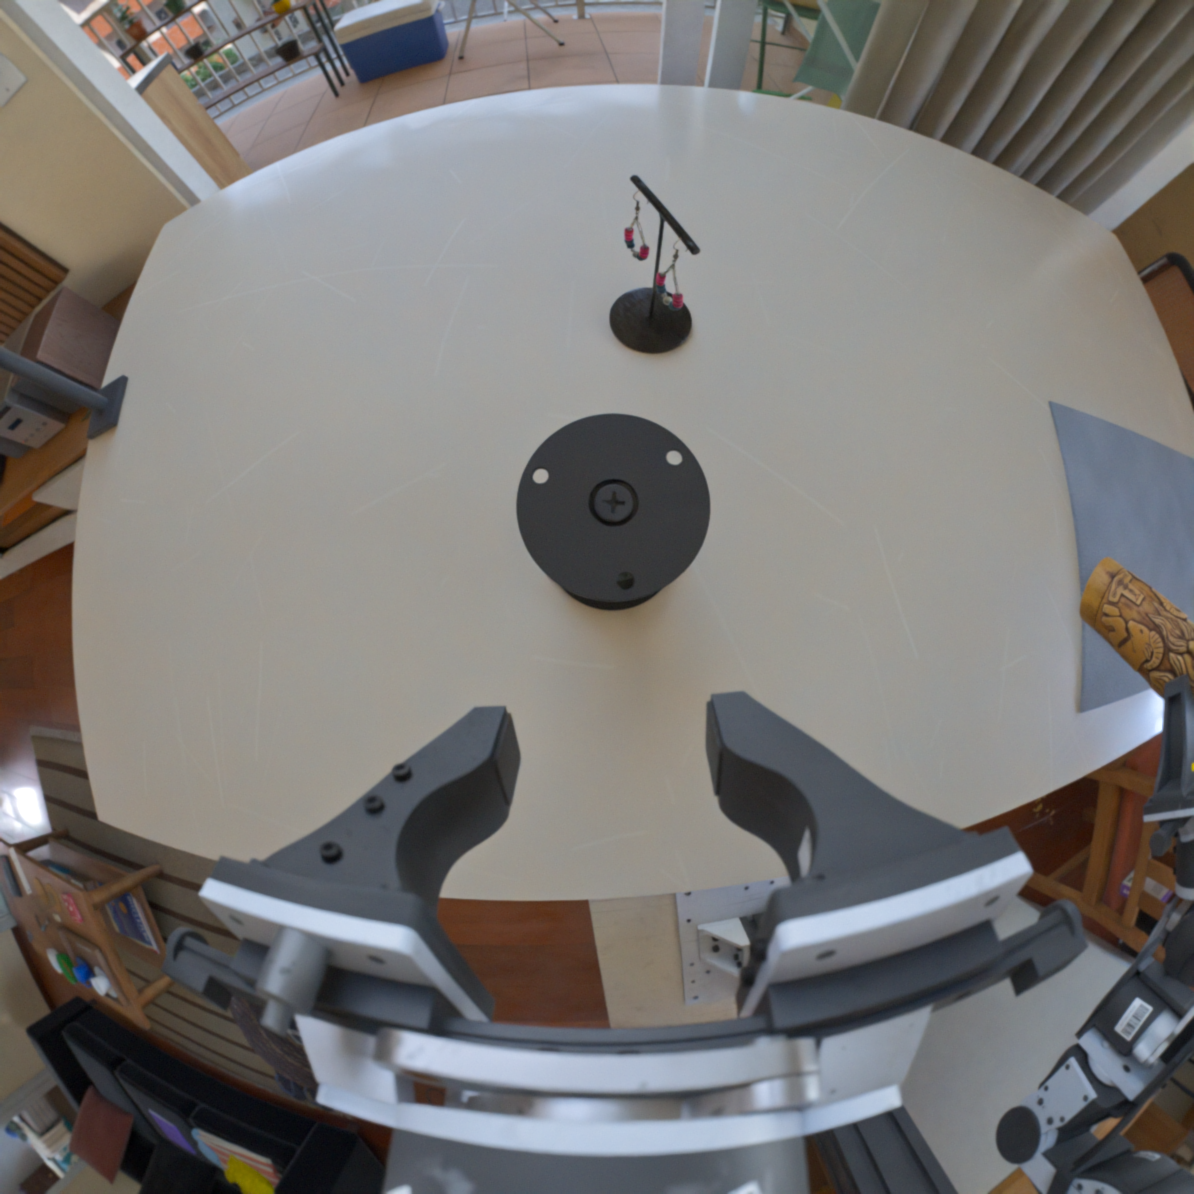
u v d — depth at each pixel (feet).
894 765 1.015
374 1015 0.178
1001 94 0.962
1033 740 1.000
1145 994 0.335
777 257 1.087
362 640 1.064
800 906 0.185
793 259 1.086
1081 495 1.015
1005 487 1.038
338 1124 3.349
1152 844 0.400
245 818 1.051
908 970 0.170
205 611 1.082
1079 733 0.992
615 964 1.966
